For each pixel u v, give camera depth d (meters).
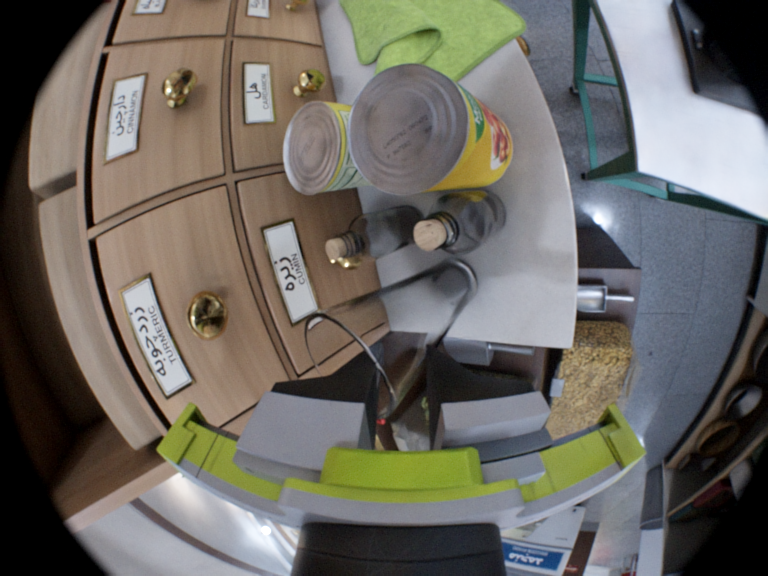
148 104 0.071
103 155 0.052
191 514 0.181
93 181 0.051
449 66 0.147
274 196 0.192
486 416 0.066
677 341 0.493
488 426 0.063
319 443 0.058
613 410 0.059
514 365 0.359
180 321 0.130
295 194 0.209
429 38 0.137
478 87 0.147
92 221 0.065
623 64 0.084
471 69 0.139
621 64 0.087
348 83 0.217
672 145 0.091
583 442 0.054
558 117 0.629
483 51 0.122
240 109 0.148
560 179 0.142
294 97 0.189
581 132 0.594
